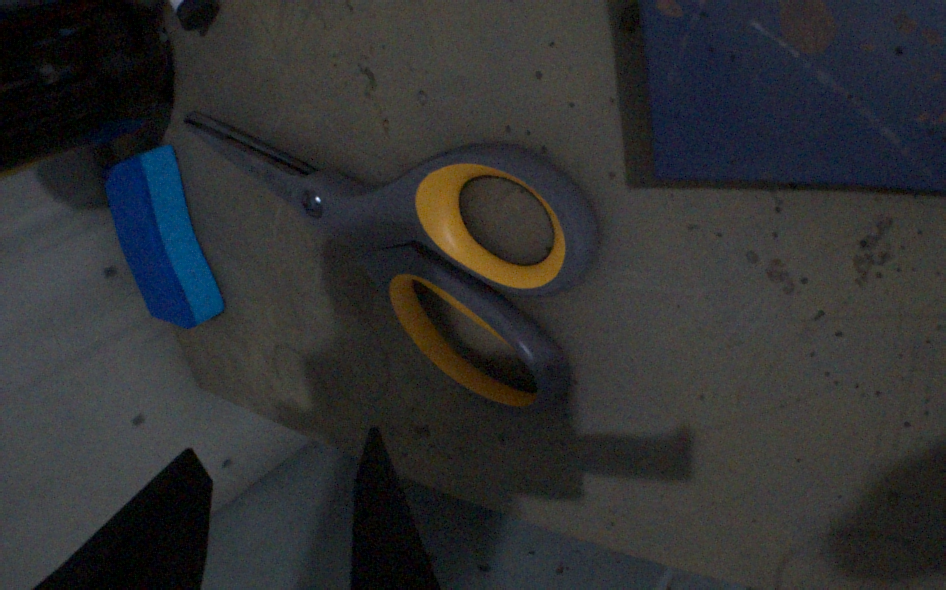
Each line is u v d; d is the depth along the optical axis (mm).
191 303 307
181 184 297
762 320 143
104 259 363
